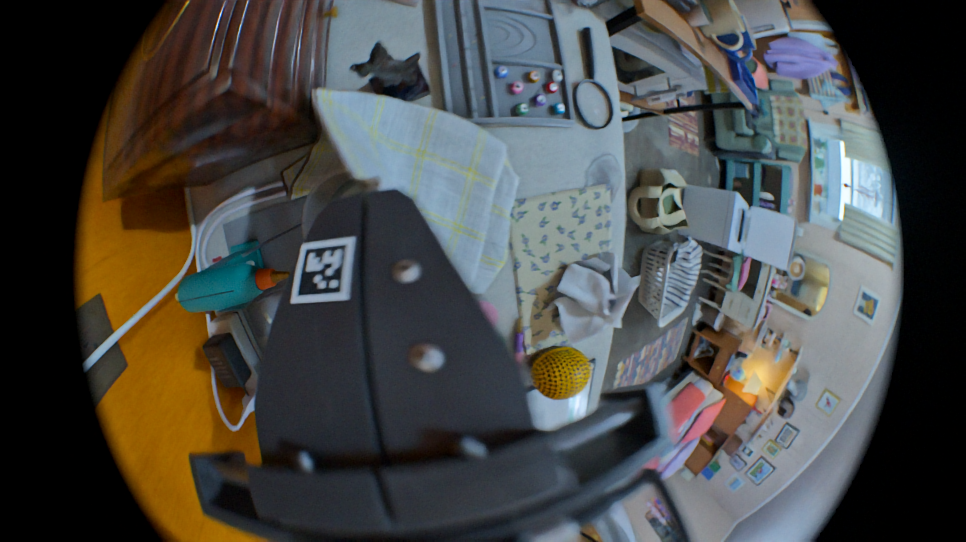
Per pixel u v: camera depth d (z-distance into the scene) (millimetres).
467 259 231
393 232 62
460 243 227
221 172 123
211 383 144
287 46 74
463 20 167
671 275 1400
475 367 50
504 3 172
